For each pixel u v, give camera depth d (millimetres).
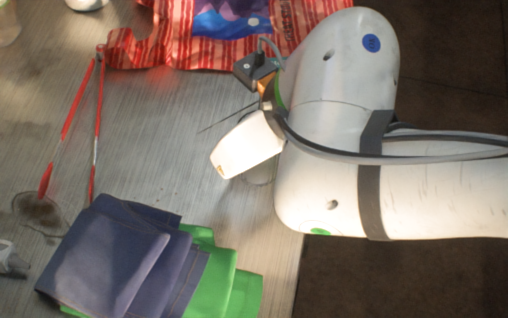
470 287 1980
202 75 1197
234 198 1052
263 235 1016
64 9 1284
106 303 902
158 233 950
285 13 1293
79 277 924
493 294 1968
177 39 1243
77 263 935
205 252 960
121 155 1089
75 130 1113
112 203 1000
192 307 931
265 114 863
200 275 938
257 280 970
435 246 2058
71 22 1263
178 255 946
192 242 991
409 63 2509
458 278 1996
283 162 698
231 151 882
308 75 716
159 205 1038
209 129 1128
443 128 2333
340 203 660
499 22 2683
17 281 949
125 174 1068
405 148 643
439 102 2403
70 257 941
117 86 1173
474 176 611
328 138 676
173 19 1256
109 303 901
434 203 624
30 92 1157
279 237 1016
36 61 1201
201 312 927
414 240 2067
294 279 976
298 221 692
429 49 2560
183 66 1203
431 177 624
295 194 678
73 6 1275
